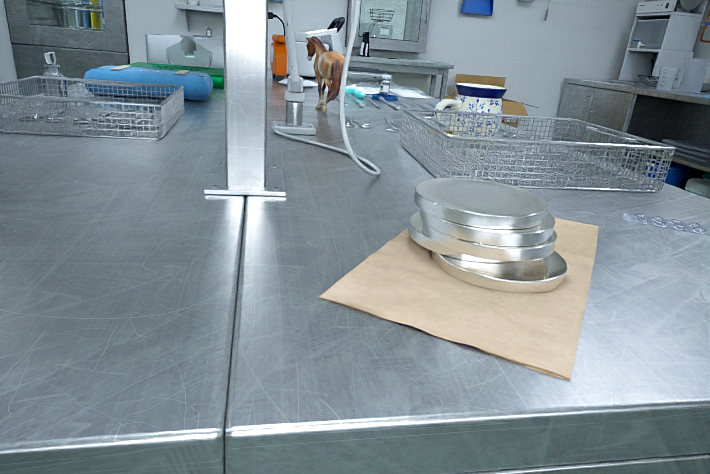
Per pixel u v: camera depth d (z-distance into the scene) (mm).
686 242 475
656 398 248
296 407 221
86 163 560
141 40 3647
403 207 505
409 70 3703
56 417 204
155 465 203
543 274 352
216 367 242
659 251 446
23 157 562
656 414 245
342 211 478
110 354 245
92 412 208
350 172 622
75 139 664
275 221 437
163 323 274
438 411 226
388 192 552
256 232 409
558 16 4118
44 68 3586
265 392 228
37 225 386
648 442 251
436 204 354
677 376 267
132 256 349
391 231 438
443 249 368
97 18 8193
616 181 682
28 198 440
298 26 3796
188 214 436
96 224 398
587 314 324
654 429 248
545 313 315
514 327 296
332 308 304
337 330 281
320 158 680
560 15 4118
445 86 3785
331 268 357
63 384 223
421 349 271
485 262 362
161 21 3624
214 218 432
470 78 4101
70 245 357
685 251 451
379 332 283
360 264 364
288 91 822
